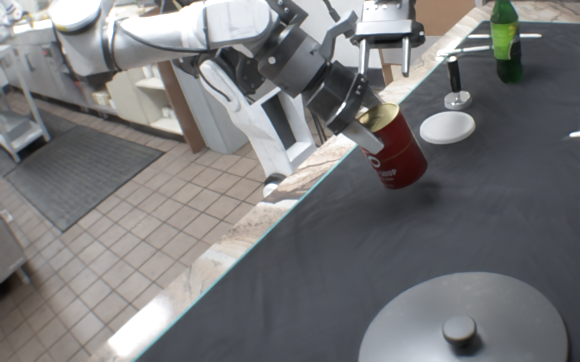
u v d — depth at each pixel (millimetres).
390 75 3152
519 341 475
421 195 793
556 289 556
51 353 1436
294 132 1218
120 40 594
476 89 1088
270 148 1142
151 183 2589
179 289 676
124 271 1906
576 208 681
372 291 623
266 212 829
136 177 2682
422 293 579
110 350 561
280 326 588
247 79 1100
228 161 2662
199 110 2642
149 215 2295
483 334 491
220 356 548
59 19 556
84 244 2125
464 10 2575
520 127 913
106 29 599
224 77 1064
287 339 566
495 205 732
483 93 1065
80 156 3084
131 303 1712
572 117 903
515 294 543
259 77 1134
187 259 1942
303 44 674
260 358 541
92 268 1942
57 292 1796
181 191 2458
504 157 839
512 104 996
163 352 557
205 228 2131
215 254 744
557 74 1073
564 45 1207
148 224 2222
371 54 3049
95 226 2265
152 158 2843
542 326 489
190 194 2417
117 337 585
